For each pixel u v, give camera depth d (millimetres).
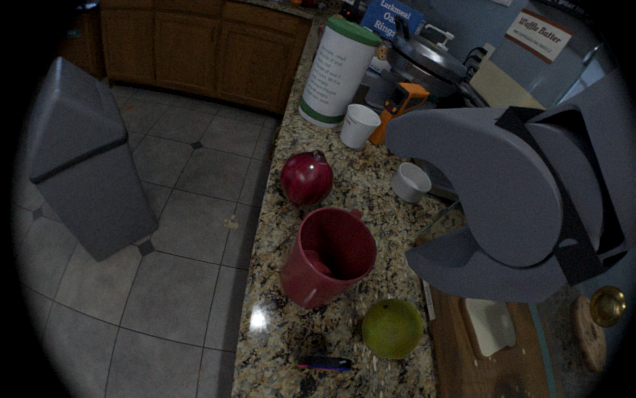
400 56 523
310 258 311
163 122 1529
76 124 467
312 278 211
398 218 421
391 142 149
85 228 704
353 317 286
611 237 67
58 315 648
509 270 81
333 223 270
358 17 1034
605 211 54
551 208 61
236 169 1521
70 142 480
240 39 1380
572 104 59
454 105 649
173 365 789
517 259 77
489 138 78
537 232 67
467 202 95
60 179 510
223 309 1014
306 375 227
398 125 135
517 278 78
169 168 1335
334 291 222
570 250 56
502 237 82
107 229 809
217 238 1206
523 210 71
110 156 635
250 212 1373
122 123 622
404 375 259
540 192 64
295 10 1240
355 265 270
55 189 509
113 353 701
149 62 1408
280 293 273
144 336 804
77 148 512
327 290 220
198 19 1233
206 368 837
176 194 1257
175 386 742
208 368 840
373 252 237
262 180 1545
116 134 605
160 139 1433
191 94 1763
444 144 100
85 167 574
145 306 876
